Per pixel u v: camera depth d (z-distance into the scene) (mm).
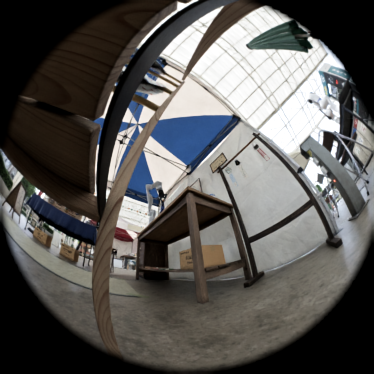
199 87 1393
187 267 696
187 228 1343
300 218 559
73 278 221
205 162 2063
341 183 231
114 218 113
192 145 2273
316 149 447
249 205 1047
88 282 300
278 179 855
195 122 2009
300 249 449
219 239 1174
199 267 449
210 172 1823
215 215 1139
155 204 3134
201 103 1664
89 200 94
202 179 1965
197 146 2268
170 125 2153
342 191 227
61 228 1042
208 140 2155
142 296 382
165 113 1960
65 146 54
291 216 489
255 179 1100
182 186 2469
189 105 1729
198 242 555
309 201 408
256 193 1027
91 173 87
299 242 484
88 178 85
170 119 2112
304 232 482
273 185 891
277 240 653
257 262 699
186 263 725
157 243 1703
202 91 1452
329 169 337
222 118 1856
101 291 55
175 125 2126
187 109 1819
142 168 2808
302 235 487
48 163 56
